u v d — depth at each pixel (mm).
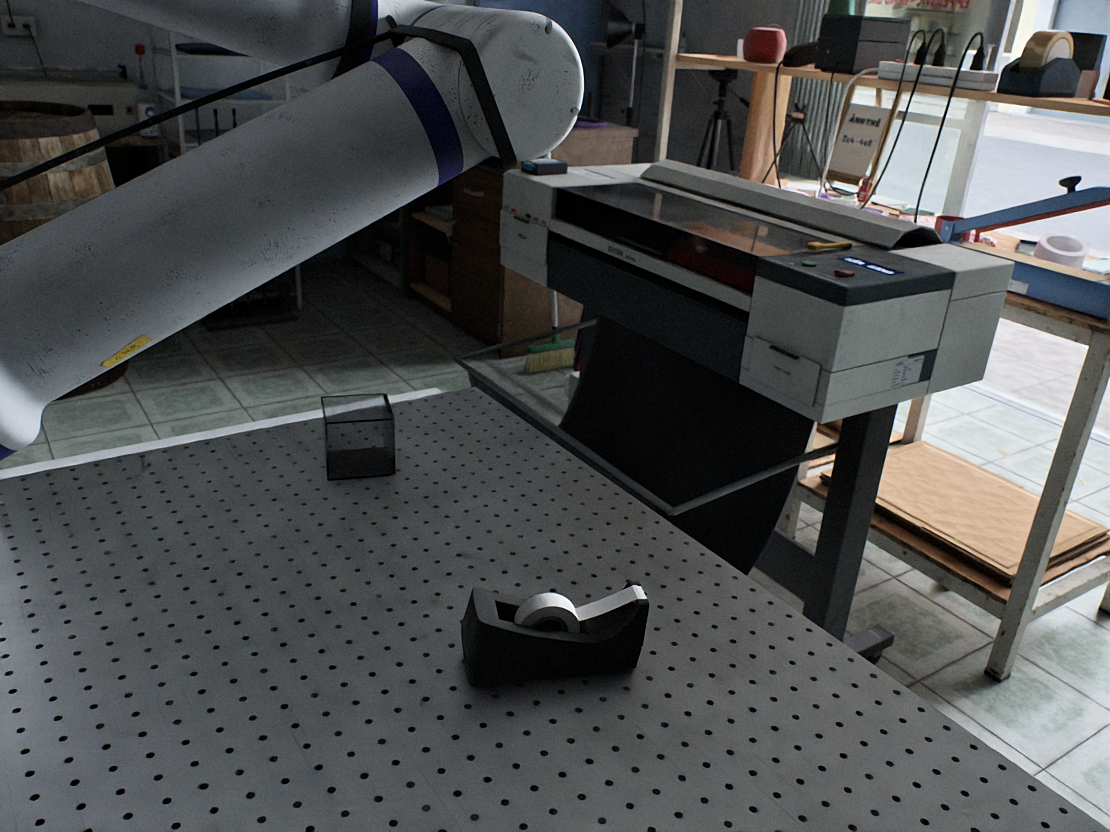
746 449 1888
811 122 4152
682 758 709
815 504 2436
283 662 781
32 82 3563
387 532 979
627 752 711
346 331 3920
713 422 1966
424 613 855
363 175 735
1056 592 2078
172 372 3393
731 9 4434
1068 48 1802
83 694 731
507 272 3584
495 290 3626
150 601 845
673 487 2028
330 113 724
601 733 728
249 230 705
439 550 954
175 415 3061
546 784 677
